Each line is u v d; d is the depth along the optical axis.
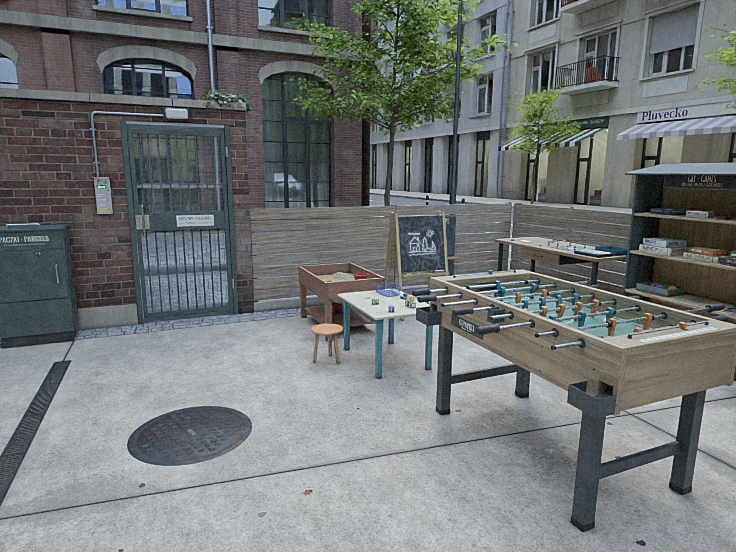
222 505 2.345
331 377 3.823
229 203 5.242
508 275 3.304
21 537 2.130
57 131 4.523
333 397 3.482
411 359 4.206
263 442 2.895
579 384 2.068
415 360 4.184
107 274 4.910
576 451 2.826
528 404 3.399
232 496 2.410
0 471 2.594
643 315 2.620
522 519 2.265
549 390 3.622
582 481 2.164
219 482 2.521
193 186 5.147
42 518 2.248
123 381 3.720
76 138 4.595
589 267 5.652
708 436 3.000
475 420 3.173
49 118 4.481
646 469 2.658
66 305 4.505
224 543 2.105
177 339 4.662
